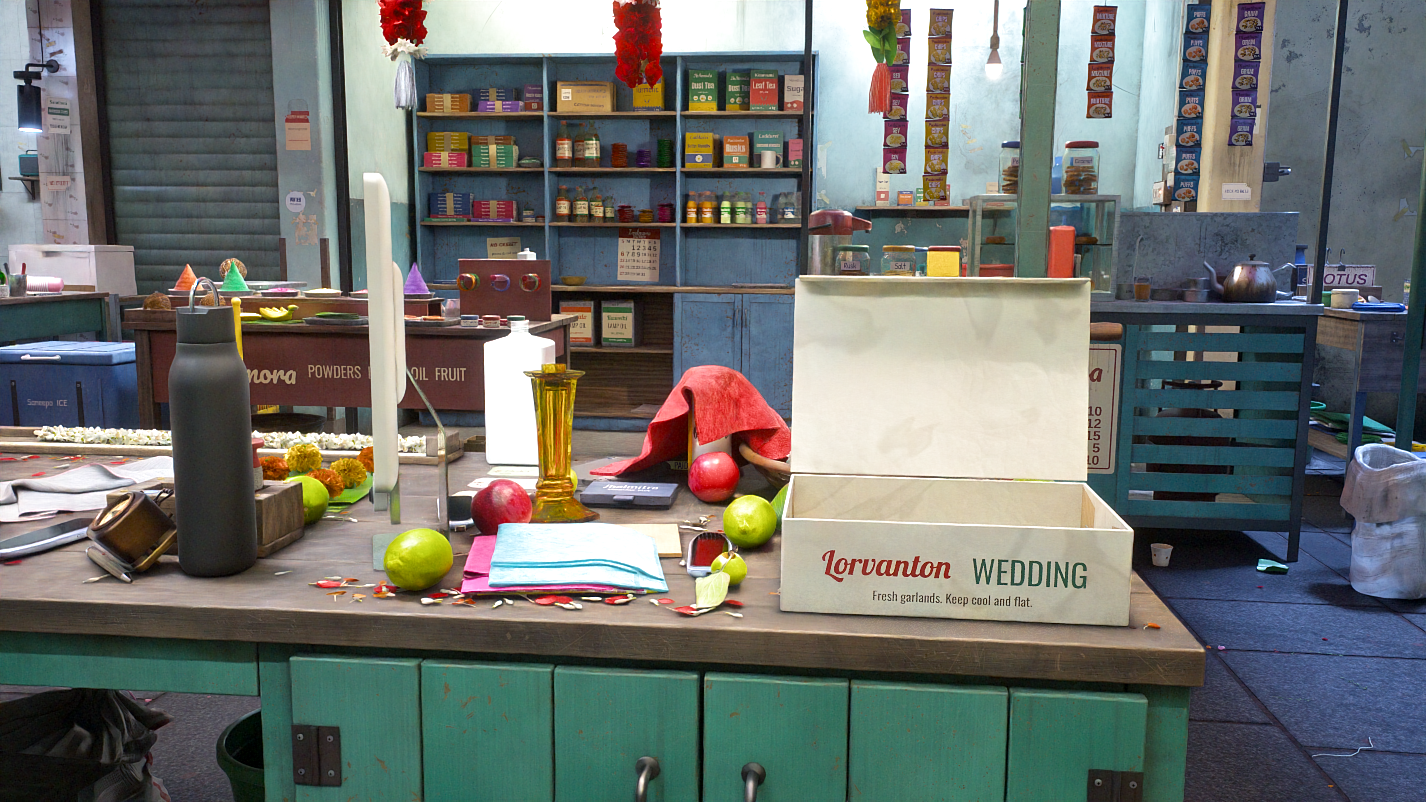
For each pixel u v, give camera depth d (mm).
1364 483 3468
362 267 5954
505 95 6522
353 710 1039
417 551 1056
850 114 6429
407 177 6538
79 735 1666
